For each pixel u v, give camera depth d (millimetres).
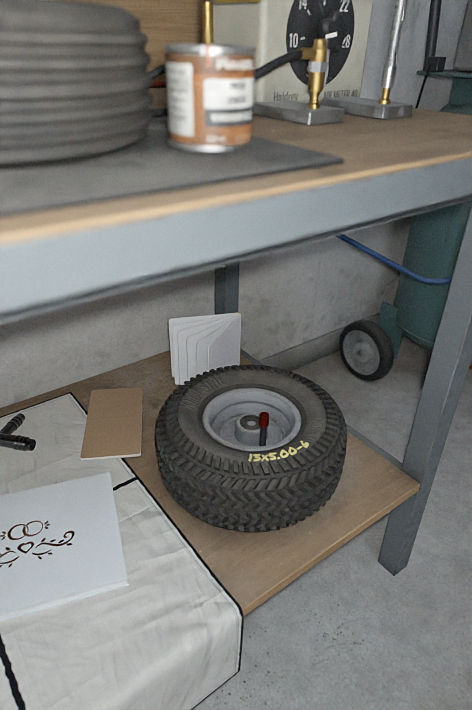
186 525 823
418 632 962
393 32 641
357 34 716
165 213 314
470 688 884
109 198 320
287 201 366
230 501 760
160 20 949
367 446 991
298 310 1592
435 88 1521
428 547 1121
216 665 722
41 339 1110
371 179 410
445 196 484
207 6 614
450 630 967
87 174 358
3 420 1031
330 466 799
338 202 399
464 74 1170
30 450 946
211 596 718
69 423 1027
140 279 389
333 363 1740
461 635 960
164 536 803
